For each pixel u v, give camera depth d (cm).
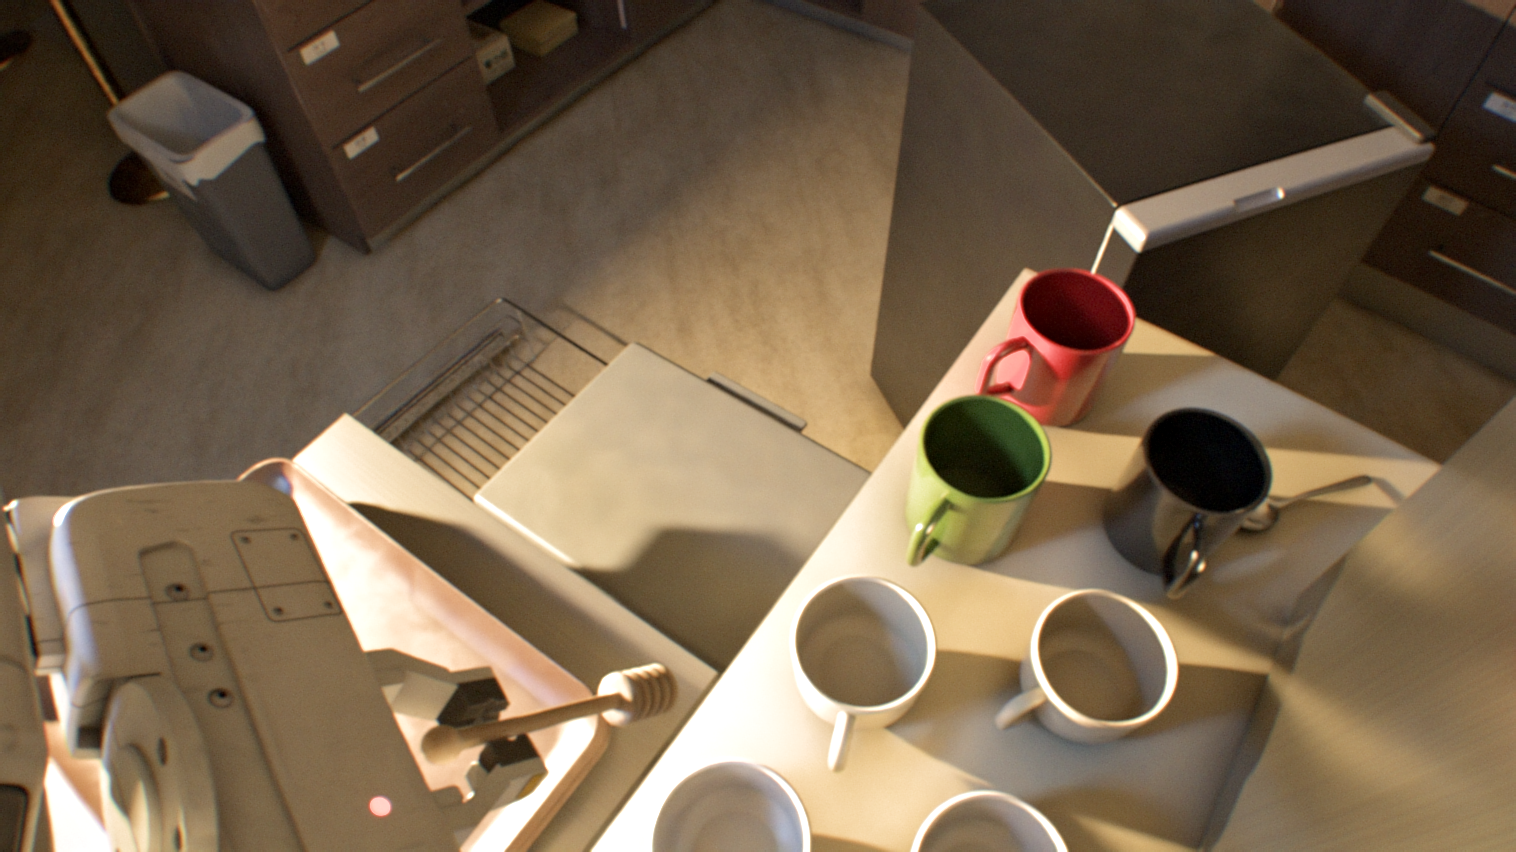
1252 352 124.2
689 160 222.3
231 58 167.9
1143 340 70.4
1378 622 40.3
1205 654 55.3
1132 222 89.2
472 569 69.6
